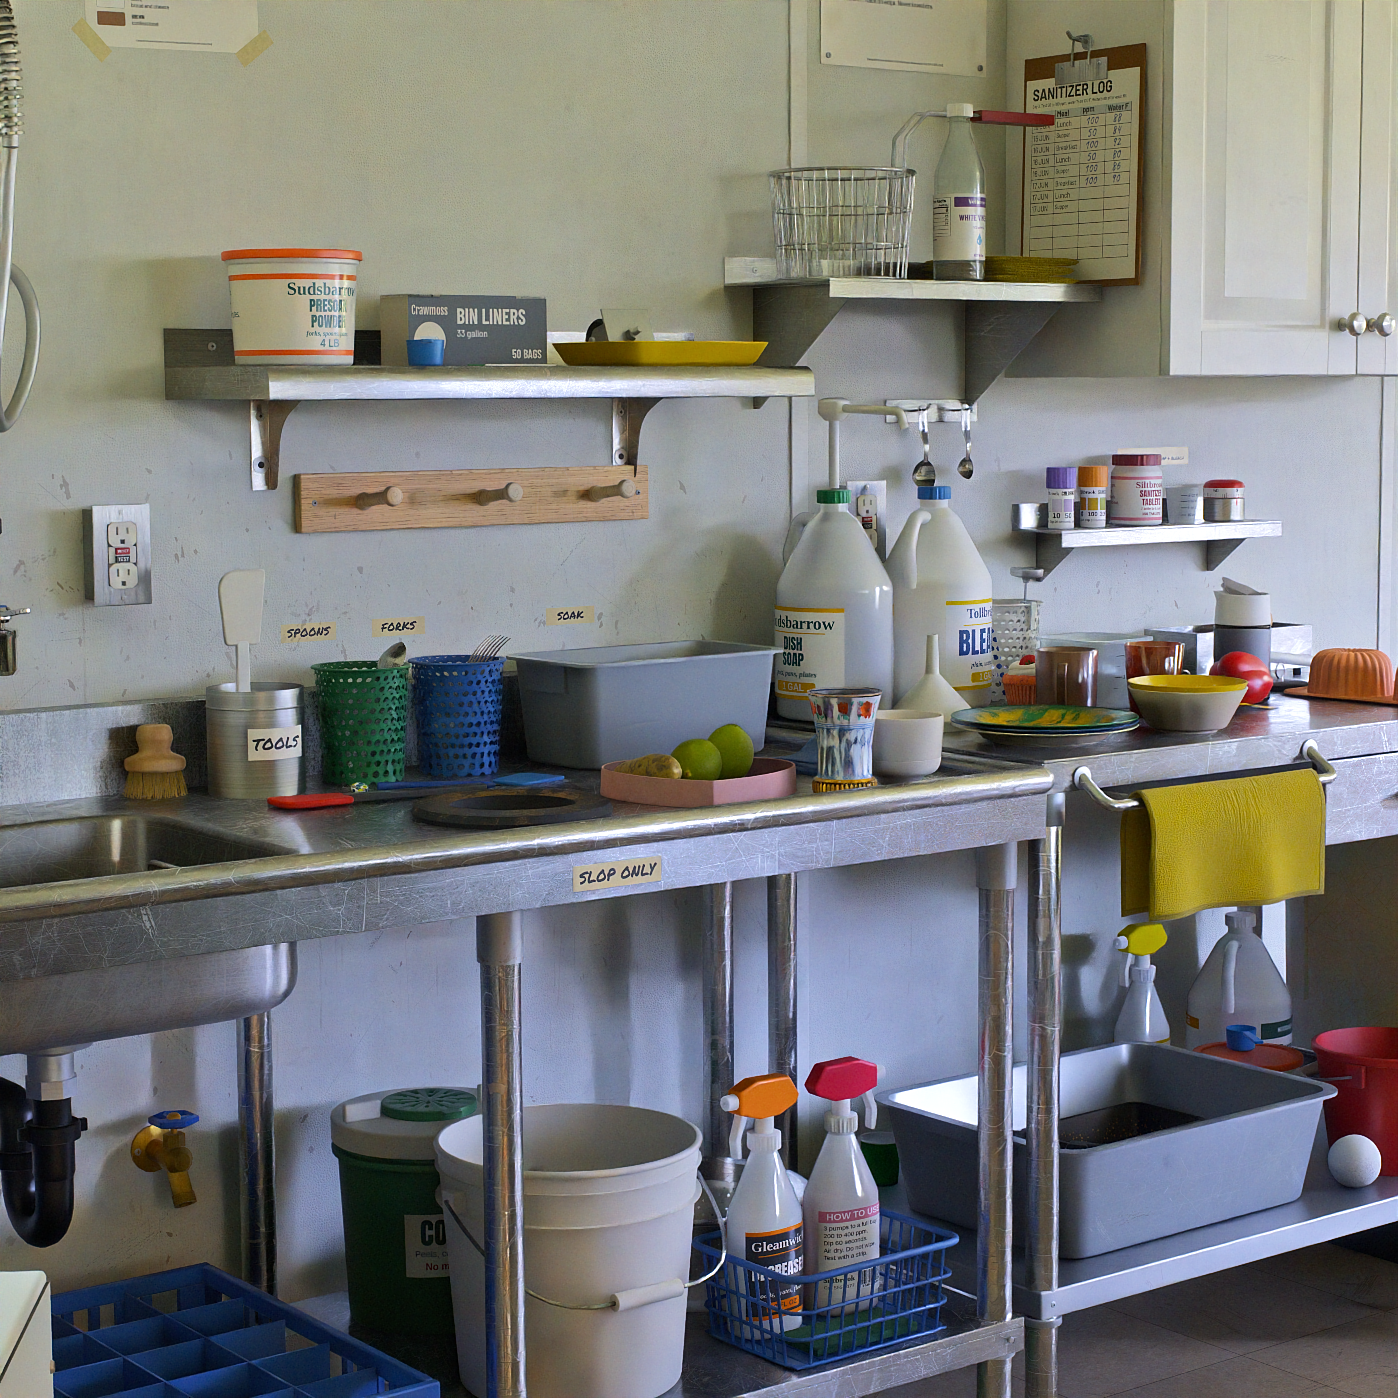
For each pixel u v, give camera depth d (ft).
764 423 12.344
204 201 10.639
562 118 11.580
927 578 12.246
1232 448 14.158
